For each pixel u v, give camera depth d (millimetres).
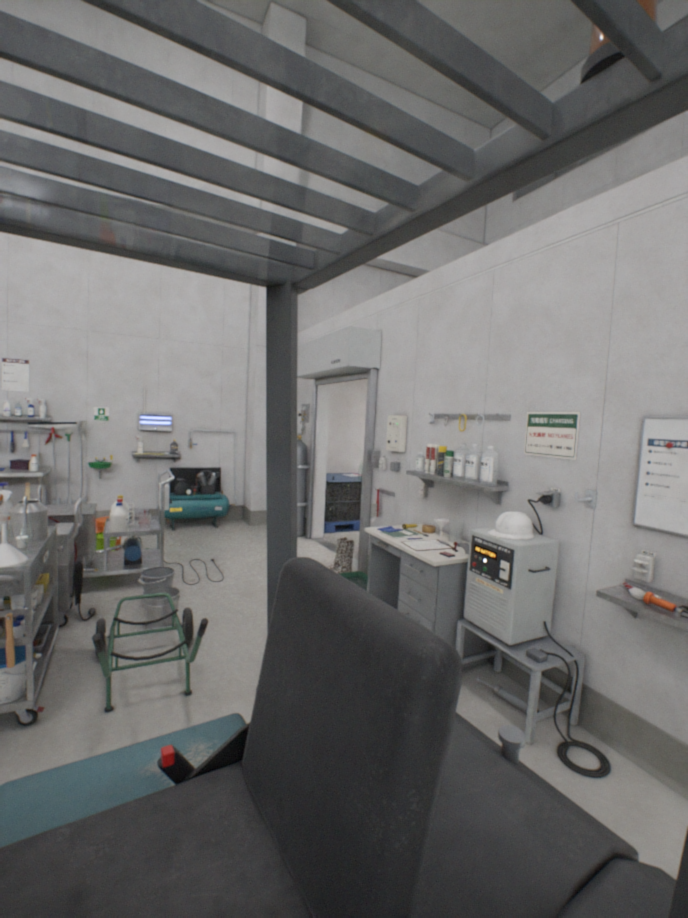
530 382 2898
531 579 2535
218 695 2628
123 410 6334
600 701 2419
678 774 2052
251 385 6903
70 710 2408
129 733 2263
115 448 6332
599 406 2464
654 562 2183
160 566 4274
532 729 2329
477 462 3137
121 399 6309
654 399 2198
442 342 3726
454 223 8648
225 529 6551
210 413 6890
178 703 2531
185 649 2734
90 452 6192
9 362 5667
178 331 6569
